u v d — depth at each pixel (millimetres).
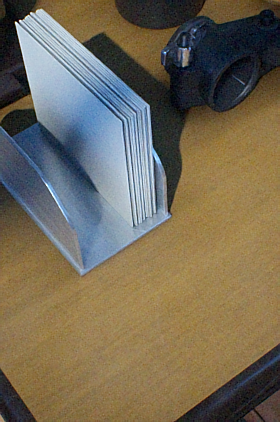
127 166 442
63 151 516
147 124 426
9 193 508
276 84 554
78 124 465
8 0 626
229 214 489
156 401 418
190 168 513
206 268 466
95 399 421
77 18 608
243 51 509
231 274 463
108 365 432
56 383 427
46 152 524
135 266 470
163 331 443
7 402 424
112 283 463
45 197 444
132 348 437
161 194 473
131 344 439
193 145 524
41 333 446
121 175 451
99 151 460
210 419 416
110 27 600
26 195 479
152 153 446
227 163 513
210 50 514
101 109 423
